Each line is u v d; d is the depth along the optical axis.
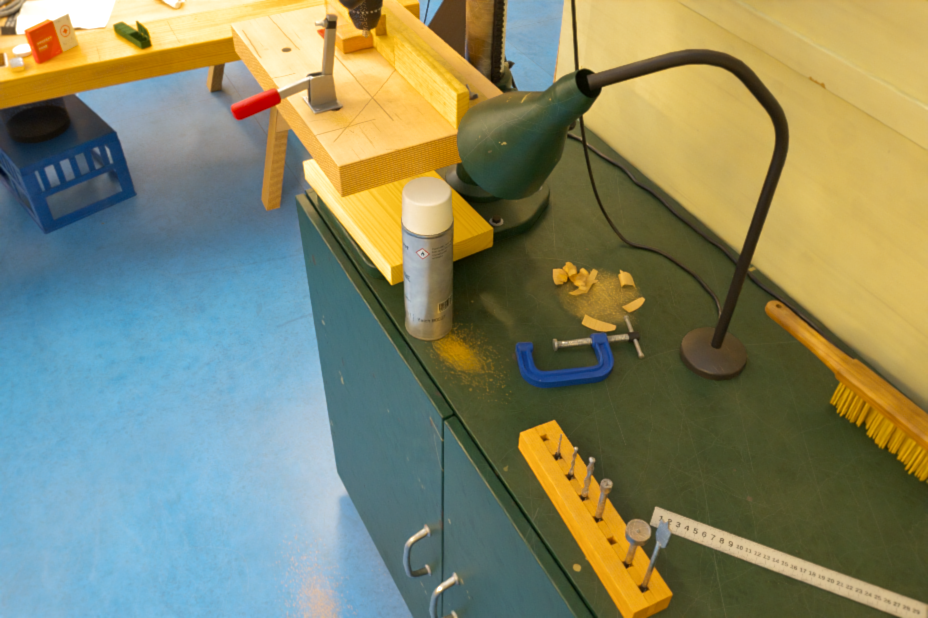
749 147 1.191
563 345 1.100
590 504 0.899
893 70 0.942
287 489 1.938
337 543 1.837
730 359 1.078
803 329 1.047
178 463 1.983
